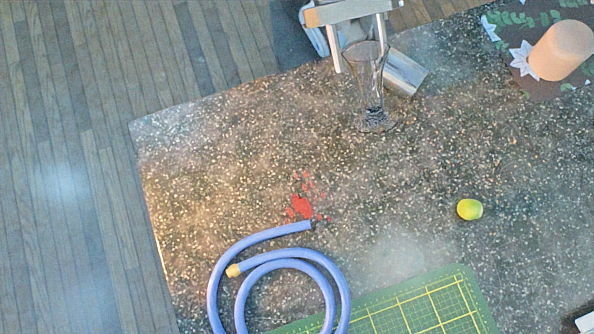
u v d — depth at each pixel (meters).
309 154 0.770
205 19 1.914
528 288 0.697
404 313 0.689
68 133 1.782
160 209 0.750
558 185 0.742
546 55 0.748
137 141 0.786
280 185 0.756
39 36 1.913
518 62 0.805
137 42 1.891
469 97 0.792
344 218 0.737
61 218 1.684
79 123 1.793
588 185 0.740
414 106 0.790
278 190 0.754
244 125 0.789
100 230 1.667
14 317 1.587
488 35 0.826
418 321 0.686
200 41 1.884
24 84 1.850
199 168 0.769
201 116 0.796
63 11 1.946
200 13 1.923
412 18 1.886
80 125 1.790
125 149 1.756
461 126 0.777
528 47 0.813
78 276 1.621
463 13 0.840
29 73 1.864
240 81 1.825
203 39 1.886
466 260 0.712
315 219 0.738
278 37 1.685
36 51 1.893
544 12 0.833
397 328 0.684
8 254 1.652
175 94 1.817
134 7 1.941
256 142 0.779
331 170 0.761
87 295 1.601
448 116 0.782
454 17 0.838
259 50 1.863
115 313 1.581
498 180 0.747
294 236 0.731
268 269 0.704
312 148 0.773
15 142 1.778
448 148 0.766
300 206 0.744
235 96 0.805
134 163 1.738
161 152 0.779
